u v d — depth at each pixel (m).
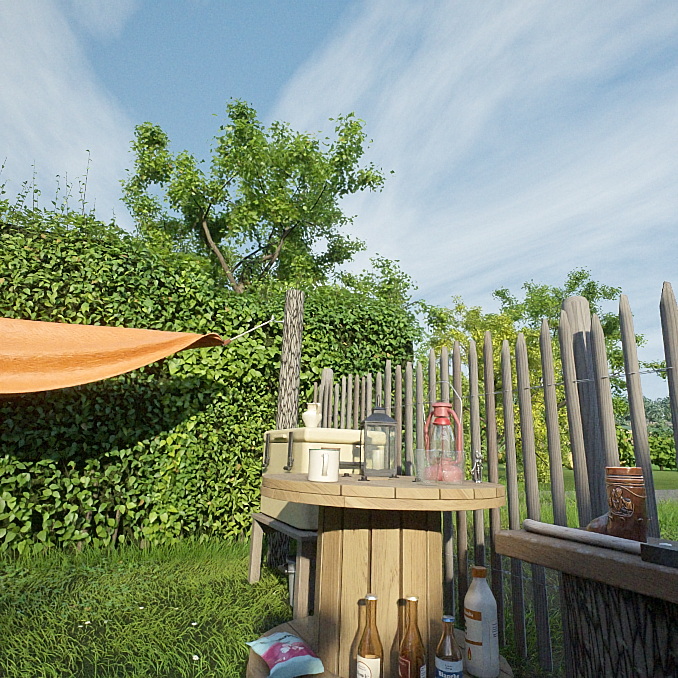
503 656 1.381
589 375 1.361
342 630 1.169
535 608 1.354
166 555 2.523
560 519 1.321
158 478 2.706
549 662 1.290
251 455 3.102
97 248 2.810
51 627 1.518
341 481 1.211
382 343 3.565
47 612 1.641
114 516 2.770
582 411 1.343
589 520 1.243
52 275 2.765
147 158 11.870
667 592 0.708
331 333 3.419
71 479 2.553
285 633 1.267
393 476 1.513
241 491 3.044
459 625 1.616
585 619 0.839
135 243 3.251
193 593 1.919
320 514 1.343
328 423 2.834
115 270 2.925
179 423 2.866
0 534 2.390
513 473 1.497
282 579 2.144
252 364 3.243
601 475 1.291
